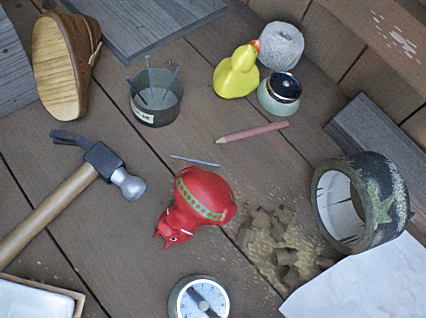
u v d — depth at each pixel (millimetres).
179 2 500
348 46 465
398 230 320
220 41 508
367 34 384
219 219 310
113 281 326
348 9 383
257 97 466
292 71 510
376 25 367
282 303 349
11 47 310
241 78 436
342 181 400
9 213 332
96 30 417
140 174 385
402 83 431
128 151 395
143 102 415
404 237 417
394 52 369
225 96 443
